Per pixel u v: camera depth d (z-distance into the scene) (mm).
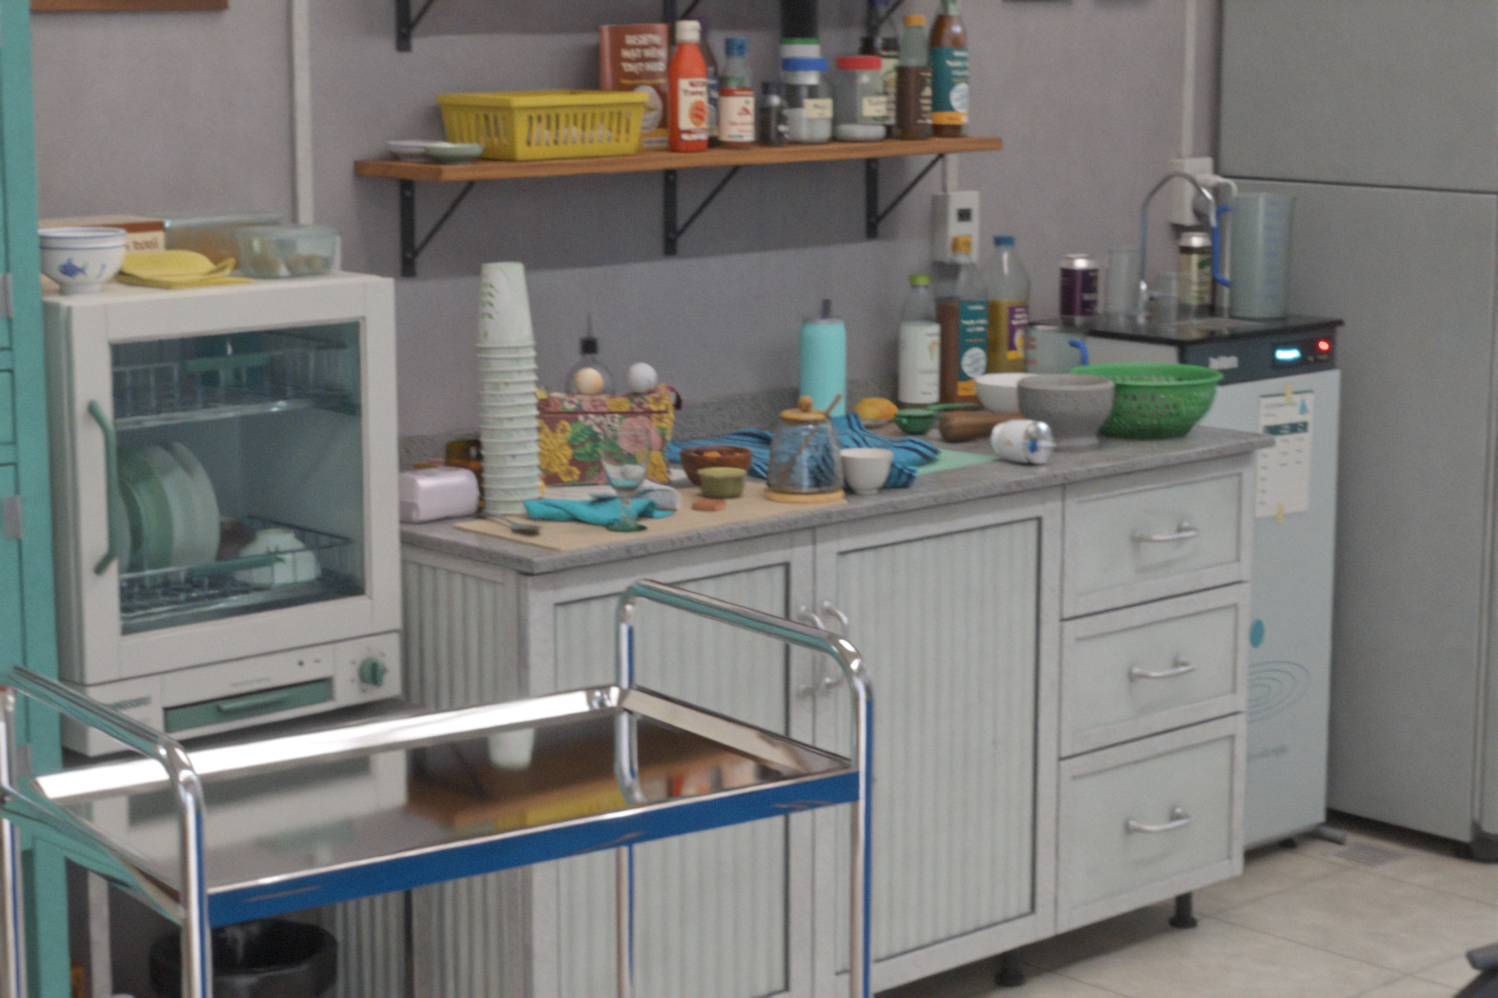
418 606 3920
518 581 3746
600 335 4517
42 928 3503
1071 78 5167
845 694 4155
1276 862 5212
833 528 4085
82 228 3627
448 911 3947
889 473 4185
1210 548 4670
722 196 4650
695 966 4022
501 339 3945
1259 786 5145
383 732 2850
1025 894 4473
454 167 4030
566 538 3805
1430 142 5073
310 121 4096
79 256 3525
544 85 4382
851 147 4534
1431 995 4531
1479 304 5039
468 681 3852
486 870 2474
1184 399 4600
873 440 4603
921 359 4864
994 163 5062
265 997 3812
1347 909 4949
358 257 4196
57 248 3522
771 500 4081
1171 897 5014
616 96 4221
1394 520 5220
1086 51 5185
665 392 4231
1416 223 5113
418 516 3921
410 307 4269
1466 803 5179
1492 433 5064
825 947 4182
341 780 2708
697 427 4650
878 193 4882
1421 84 5072
